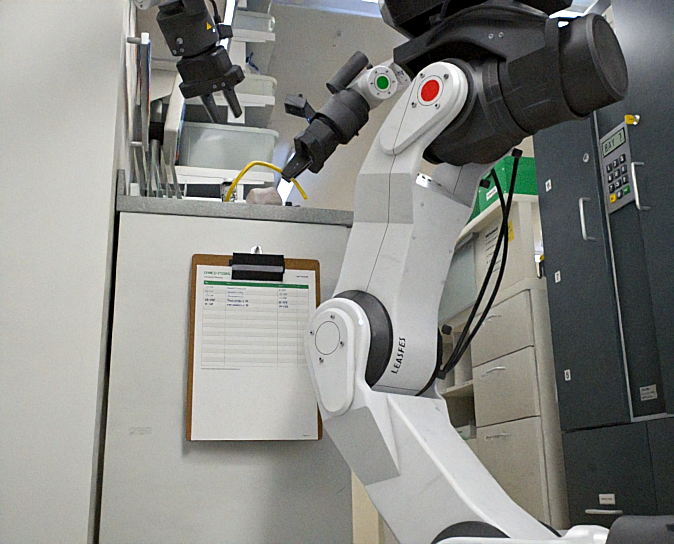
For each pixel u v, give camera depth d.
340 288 1.093
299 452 1.320
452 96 0.980
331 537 1.294
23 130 1.233
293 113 1.559
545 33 0.929
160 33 1.940
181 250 1.368
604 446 2.221
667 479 1.945
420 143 1.011
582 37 0.909
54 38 1.288
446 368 1.097
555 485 2.557
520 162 2.897
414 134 1.010
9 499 1.083
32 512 1.085
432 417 1.027
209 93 1.382
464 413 3.635
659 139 2.040
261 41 2.387
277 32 3.386
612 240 2.265
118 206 1.358
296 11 3.241
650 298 2.077
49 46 1.282
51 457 1.111
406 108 1.026
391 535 3.965
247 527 1.266
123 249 1.343
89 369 1.157
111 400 1.270
